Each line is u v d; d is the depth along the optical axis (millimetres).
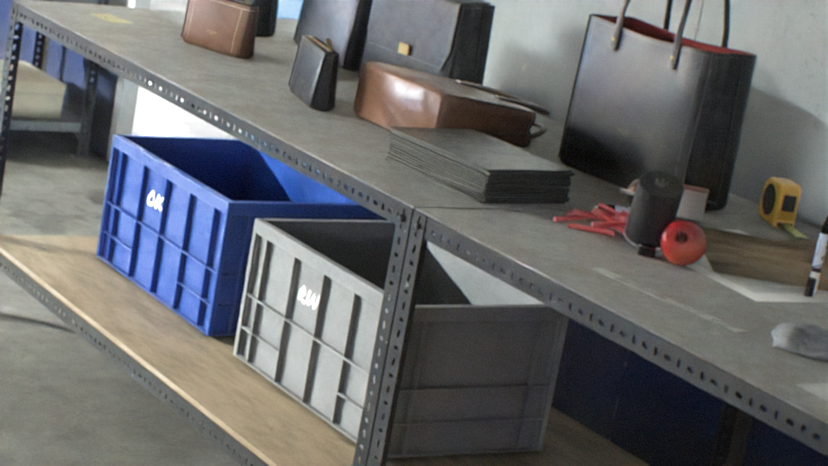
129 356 4547
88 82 7050
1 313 5322
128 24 5003
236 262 4695
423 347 4068
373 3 4657
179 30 5031
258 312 4523
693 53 3859
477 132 4010
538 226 3602
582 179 4043
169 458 4514
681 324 3122
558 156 4161
